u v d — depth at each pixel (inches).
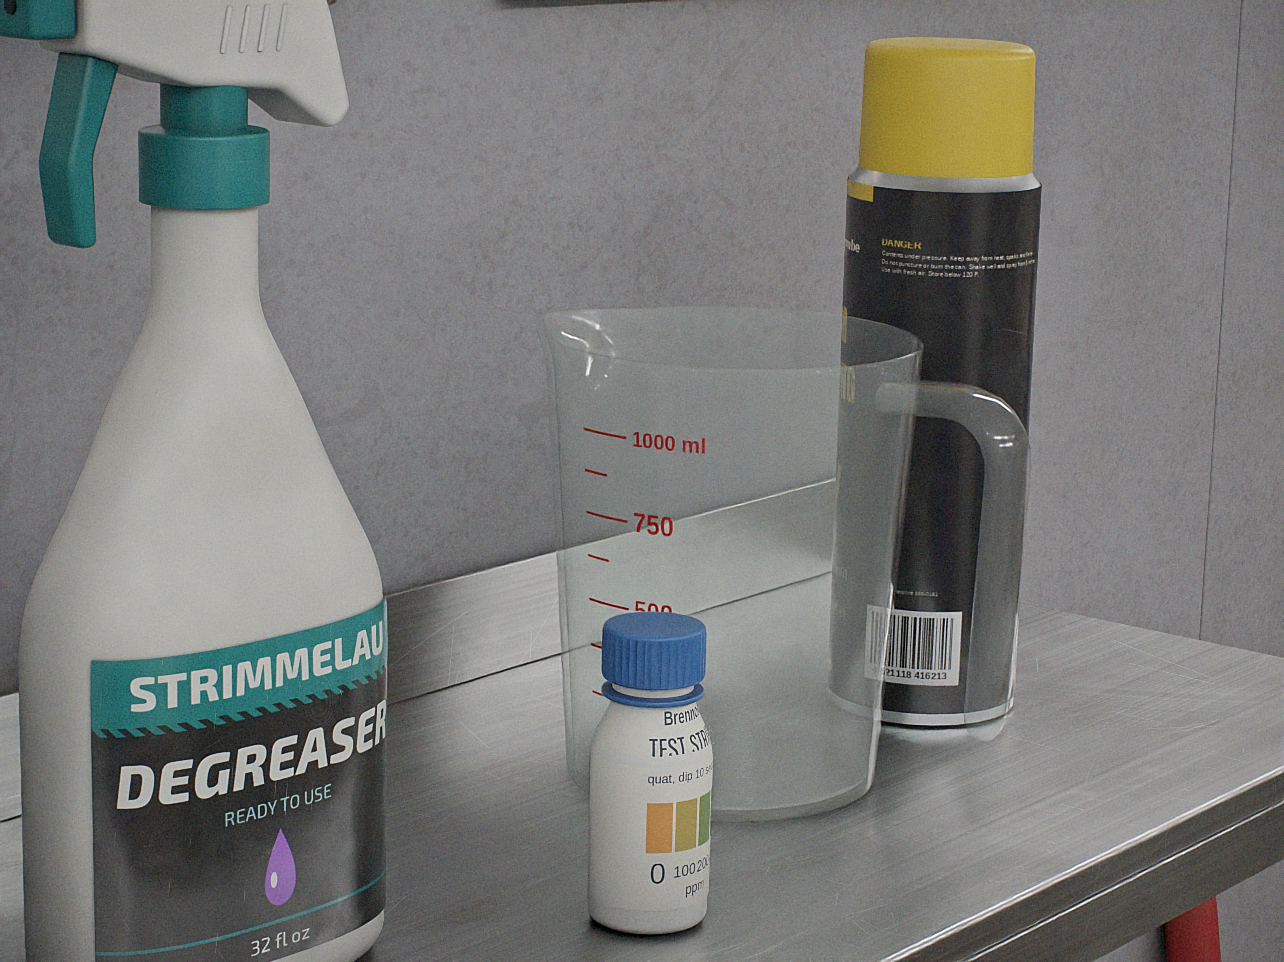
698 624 32.89
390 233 40.08
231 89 29.37
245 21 29.28
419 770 38.55
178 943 29.90
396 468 40.89
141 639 29.13
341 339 39.66
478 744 39.68
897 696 40.86
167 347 29.60
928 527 40.28
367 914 31.83
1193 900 38.03
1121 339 55.84
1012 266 39.82
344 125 39.08
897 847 36.11
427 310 40.88
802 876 35.03
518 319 42.39
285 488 30.26
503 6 41.12
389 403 40.58
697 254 45.37
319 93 30.15
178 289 29.60
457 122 40.76
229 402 29.59
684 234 45.05
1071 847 36.25
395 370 40.57
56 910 29.79
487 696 41.85
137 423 29.47
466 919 33.40
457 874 34.81
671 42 44.09
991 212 39.46
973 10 50.22
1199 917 60.12
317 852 30.95
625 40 43.26
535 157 42.13
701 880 33.14
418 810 37.00
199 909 29.96
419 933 32.94
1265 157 59.20
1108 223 54.80
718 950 32.67
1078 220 53.95
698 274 45.47
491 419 42.27
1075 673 43.71
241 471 29.80
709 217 45.46
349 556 30.91
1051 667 44.00
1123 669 43.98
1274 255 60.15
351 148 39.25
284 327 38.81
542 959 32.29
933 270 39.54
